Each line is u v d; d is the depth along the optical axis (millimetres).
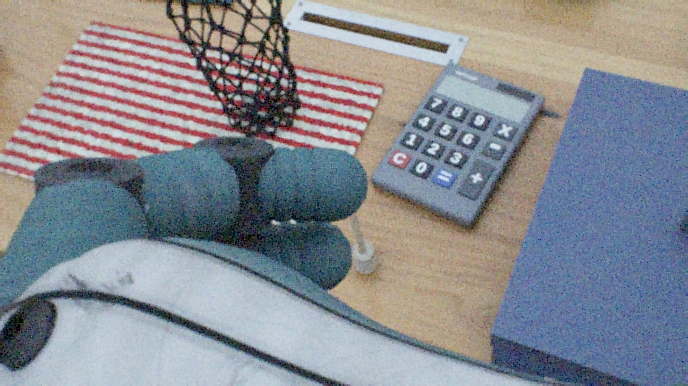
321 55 816
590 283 541
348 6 850
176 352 54
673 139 595
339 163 134
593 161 594
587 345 518
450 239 680
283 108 733
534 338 525
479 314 640
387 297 658
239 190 128
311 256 142
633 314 525
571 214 572
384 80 787
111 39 862
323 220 136
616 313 527
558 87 754
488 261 664
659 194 572
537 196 692
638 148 595
